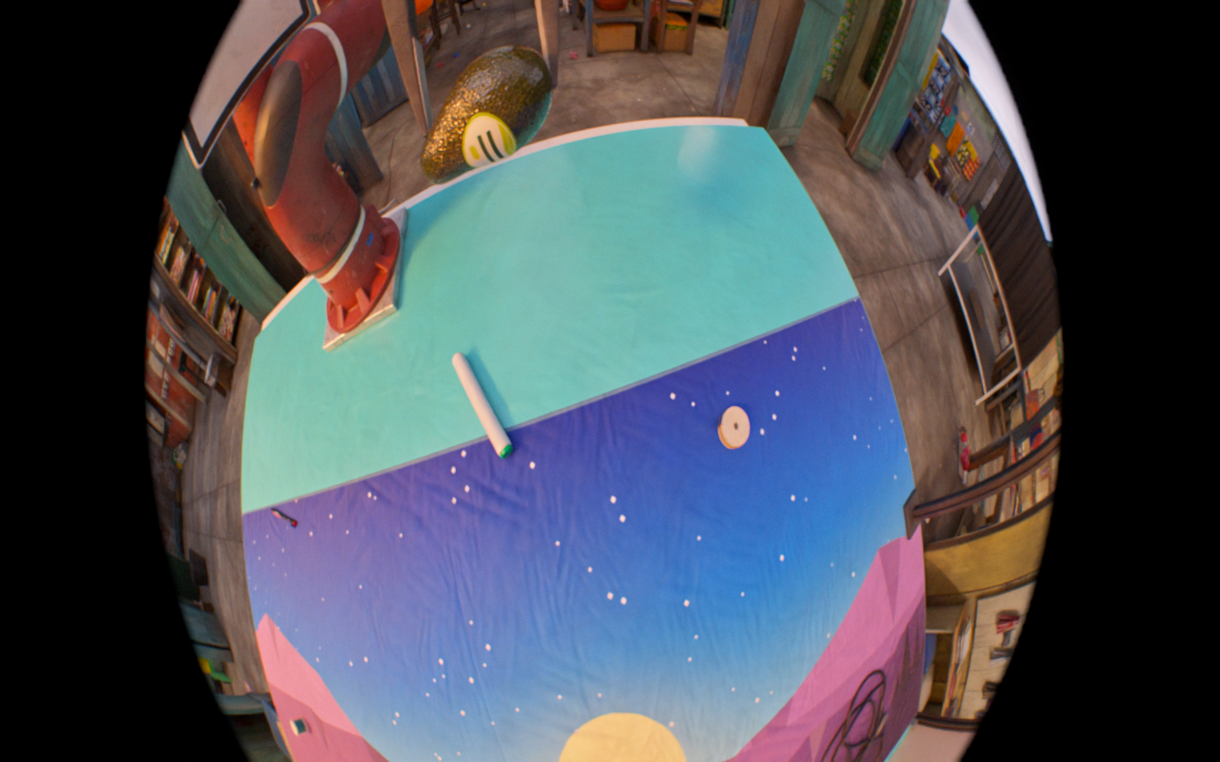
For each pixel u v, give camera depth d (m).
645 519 0.335
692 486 0.346
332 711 0.194
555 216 0.468
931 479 0.966
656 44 2.146
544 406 0.375
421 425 0.363
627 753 0.243
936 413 1.093
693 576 0.314
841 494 0.334
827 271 0.454
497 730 0.246
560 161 0.512
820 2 0.713
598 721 0.258
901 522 0.308
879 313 1.295
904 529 0.303
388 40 0.234
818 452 0.354
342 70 0.169
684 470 0.352
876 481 0.335
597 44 1.992
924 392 1.140
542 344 0.399
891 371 1.180
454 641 0.281
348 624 0.263
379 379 0.382
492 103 0.135
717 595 0.306
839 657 0.257
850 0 0.939
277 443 0.335
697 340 0.403
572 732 0.252
